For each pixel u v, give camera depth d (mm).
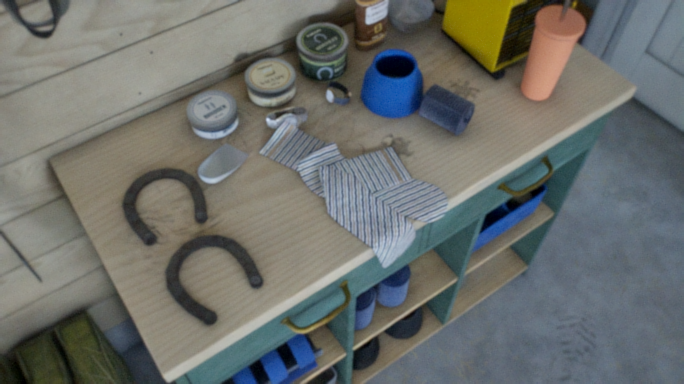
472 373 1809
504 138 1216
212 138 1208
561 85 1305
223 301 1004
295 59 1347
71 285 1485
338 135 1218
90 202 1119
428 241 1259
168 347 957
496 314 1920
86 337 1507
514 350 1851
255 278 1009
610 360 1835
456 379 1798
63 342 1497
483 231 1535
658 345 1864
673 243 2077
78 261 1440
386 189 1136
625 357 1841
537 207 1713
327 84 1302
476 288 1895
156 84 1215
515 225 1677
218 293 1013
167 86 1235
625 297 1958
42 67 1045
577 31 1129
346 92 1276
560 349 1854
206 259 1050
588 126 1354
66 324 1533
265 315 995
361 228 1085
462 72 1327
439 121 1199
